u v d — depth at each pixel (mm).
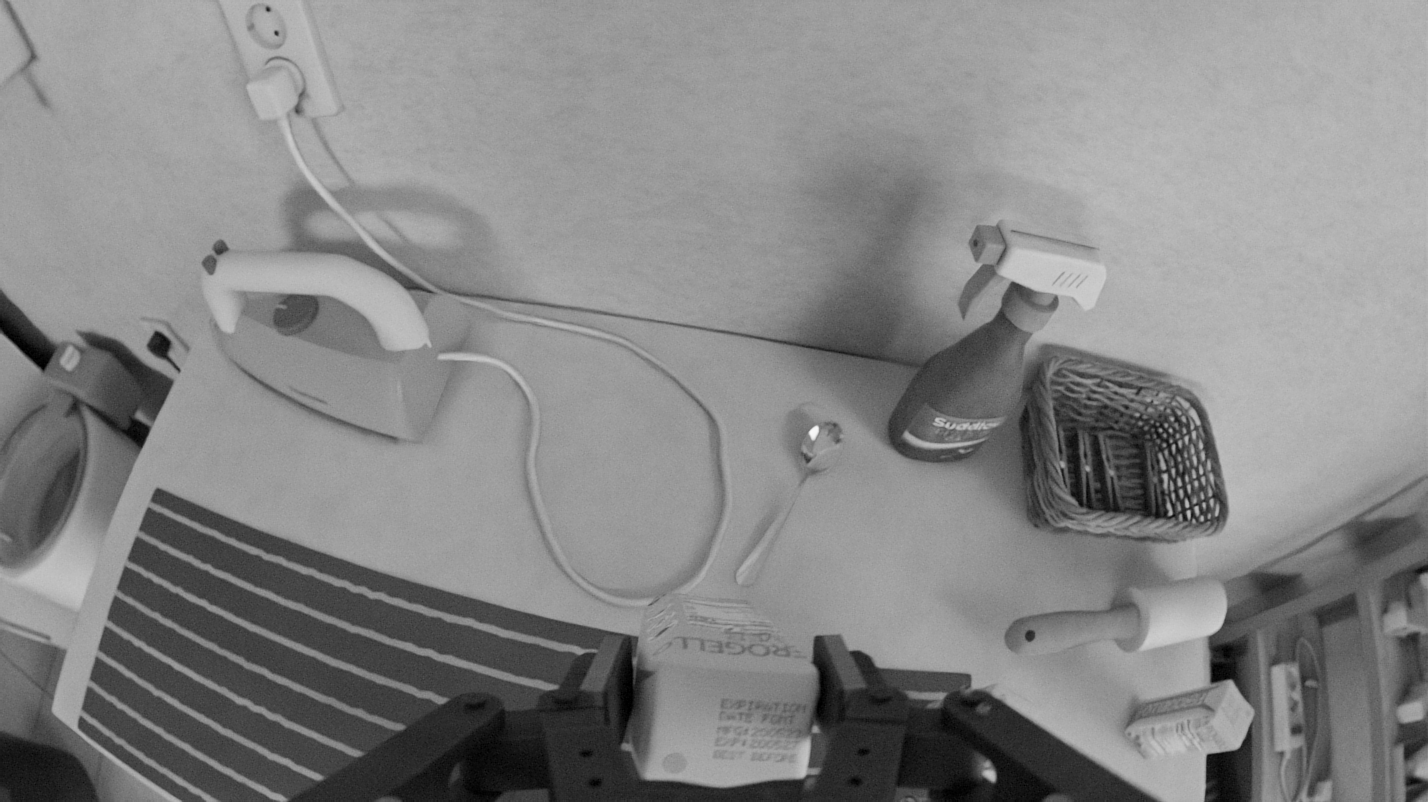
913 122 324
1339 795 522
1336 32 167
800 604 411
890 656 391
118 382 793
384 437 455
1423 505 512
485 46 324
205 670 349
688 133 364
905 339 494
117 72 329
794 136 352
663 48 314
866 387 503
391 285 387
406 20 308
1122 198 323
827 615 407
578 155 392
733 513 444
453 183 427
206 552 398
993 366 367
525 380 494
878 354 517
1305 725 621
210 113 374
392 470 449
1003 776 85
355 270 372
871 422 486
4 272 663
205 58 327
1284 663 658
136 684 332
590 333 514
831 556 429
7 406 771
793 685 135
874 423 486
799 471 462
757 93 331
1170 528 369
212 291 390
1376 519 580
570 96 351
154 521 406
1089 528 406
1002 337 352
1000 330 351
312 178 395
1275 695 651
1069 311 422
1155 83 249
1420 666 422
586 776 82
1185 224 320
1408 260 248
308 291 374
